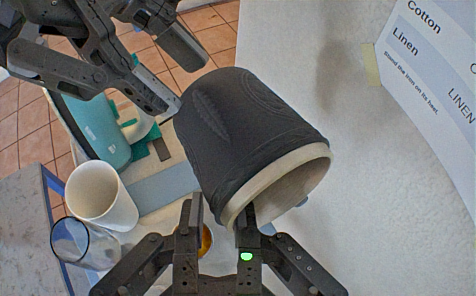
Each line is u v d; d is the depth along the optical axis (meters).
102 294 0.104
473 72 0.114
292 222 0.543
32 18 0.096
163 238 0.150
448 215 0.171
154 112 0.156
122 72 0.132
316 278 0.118
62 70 0.106
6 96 1.696
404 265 0.246
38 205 0.606
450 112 0.145
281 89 0.373
